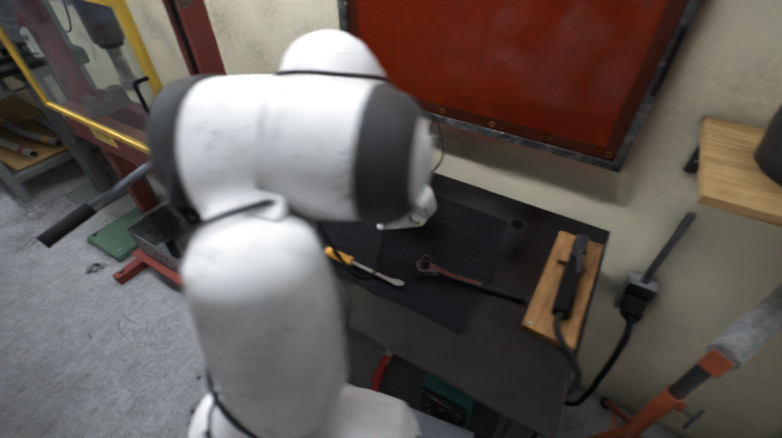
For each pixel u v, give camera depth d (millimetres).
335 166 245
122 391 1519
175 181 270
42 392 1518
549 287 809
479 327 761
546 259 890
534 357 714
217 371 263
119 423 1431
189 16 862
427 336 747
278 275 232
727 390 1154
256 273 227
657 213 948
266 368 253
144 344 1668
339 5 1038
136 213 2233
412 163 250
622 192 963
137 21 1629
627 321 1027
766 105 720
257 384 262
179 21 823
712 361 672
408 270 867
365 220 274
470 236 945
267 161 250
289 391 275
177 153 264
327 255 886
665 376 1251
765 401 1107
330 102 250
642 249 1027
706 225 904
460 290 825
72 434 1405
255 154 250
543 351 722
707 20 693
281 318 239
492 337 745
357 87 266
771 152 616
